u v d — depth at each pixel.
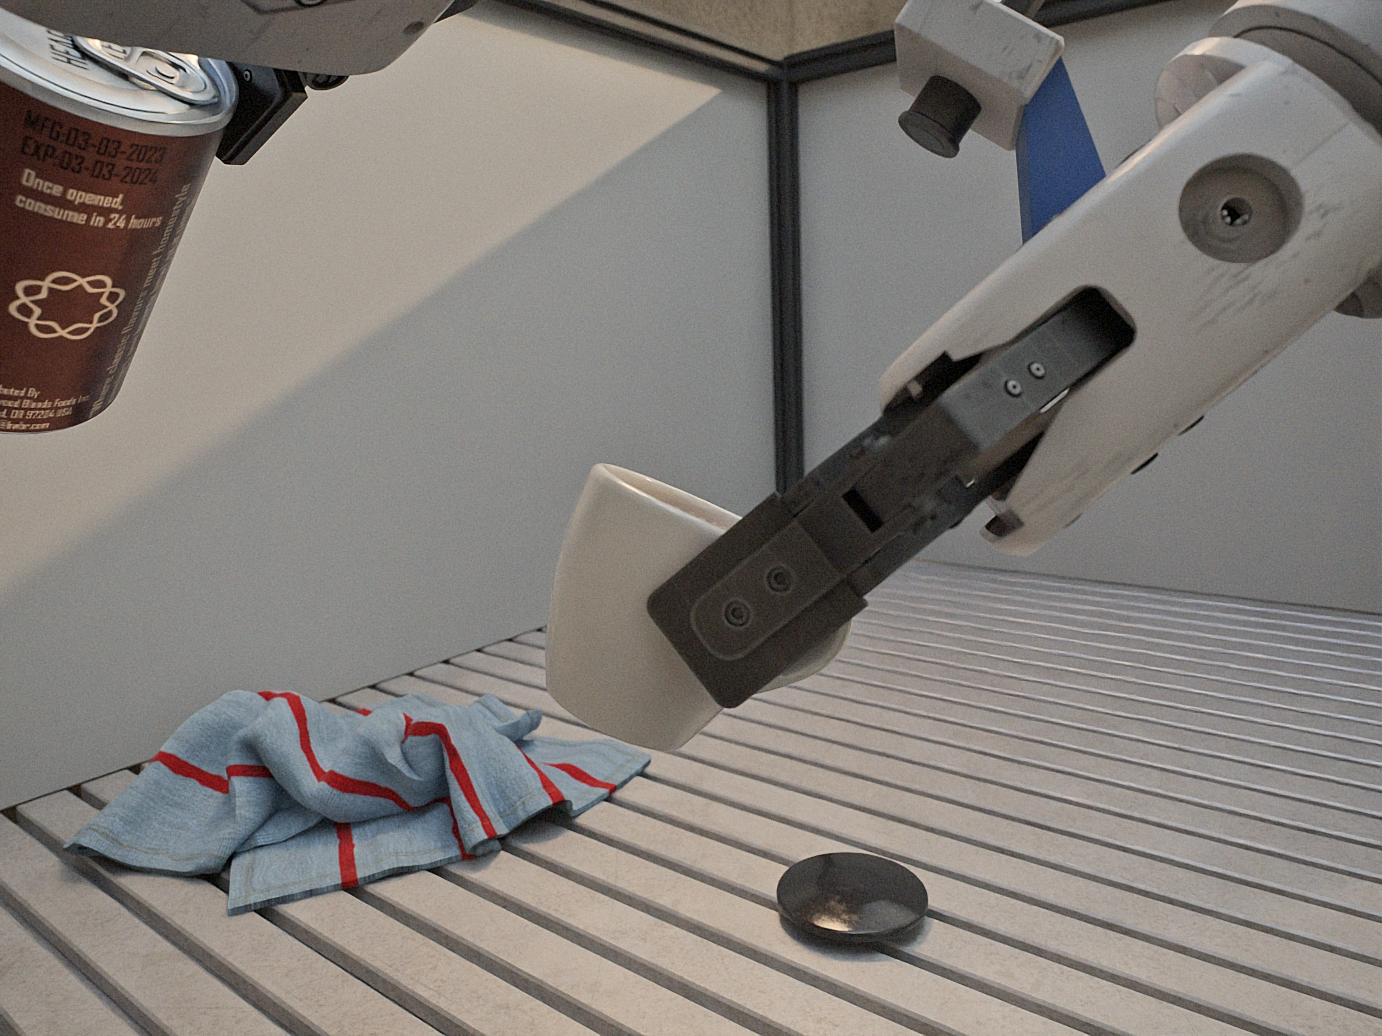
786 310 1.277
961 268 1.154
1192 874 0.517
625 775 0.651
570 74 0.984
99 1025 0.433
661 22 1.040
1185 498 1.043
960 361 0.211
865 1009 0.435
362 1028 0.424
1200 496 1.034
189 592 0.729
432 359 0.882
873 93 1.187
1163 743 0.682
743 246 1.234
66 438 0.658
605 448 1.067
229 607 0.754
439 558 0.905
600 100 1.019
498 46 0.911
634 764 0.667
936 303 1.180
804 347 1.304
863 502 0.196
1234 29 0.217
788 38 1.551
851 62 1.167
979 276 1.143
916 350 0.197
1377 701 0.738
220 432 0.738
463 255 0.899
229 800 0.583
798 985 0.441
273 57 0.229
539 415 0.988
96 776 0.689
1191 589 1.054
